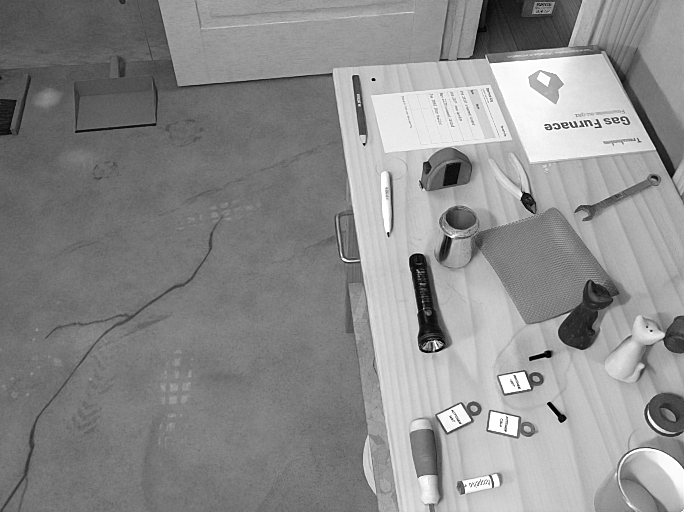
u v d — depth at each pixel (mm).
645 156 1169
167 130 2420
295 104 2504
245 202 2231
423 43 2541
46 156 2341
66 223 2173
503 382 920
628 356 892
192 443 1762
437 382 921
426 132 1194
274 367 1889
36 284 2039
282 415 1808
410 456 862
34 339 1932
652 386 921
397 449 867
